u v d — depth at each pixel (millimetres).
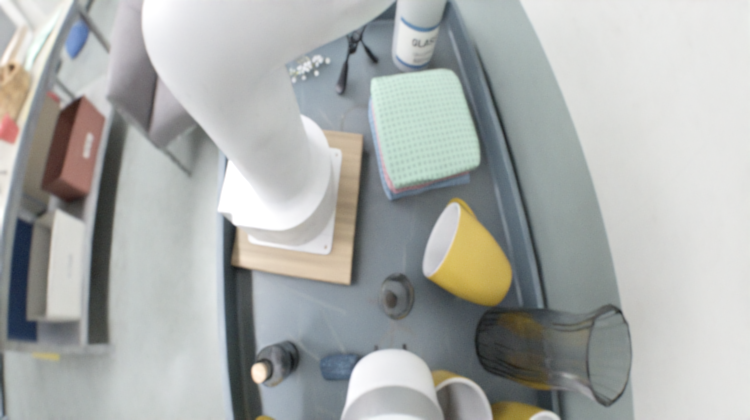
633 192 209
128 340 1106
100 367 1031
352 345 331
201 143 1435
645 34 160
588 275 288
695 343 131
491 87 477
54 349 637
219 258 306
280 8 112
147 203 1315
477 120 428
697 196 132
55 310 699
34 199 891
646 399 185
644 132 185
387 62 447
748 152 75
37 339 770
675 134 149
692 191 137
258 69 132
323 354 325
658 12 138
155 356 1111
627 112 203
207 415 1075
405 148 341
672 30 129
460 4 535
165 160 1392
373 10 138
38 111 606
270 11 110
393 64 446
